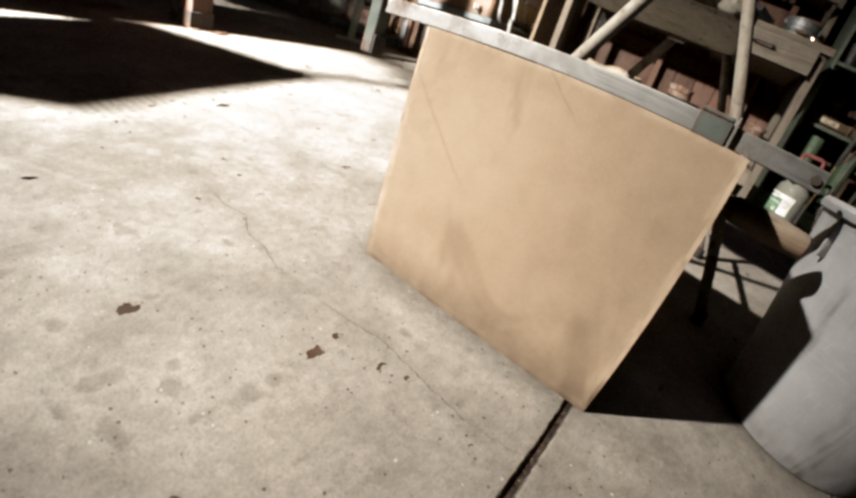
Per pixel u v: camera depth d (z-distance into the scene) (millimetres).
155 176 483
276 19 2596
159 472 214
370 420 302
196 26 1453
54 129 496
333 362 338
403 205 444
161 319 308
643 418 395
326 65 1505
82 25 1047
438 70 379
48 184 394
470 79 362
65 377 236
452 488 274
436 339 406
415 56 2849
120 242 363
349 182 650
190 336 306
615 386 427
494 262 395
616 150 306
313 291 406
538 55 448
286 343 338
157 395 254
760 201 2116
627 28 2618
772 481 365
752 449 399
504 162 363
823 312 355
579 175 328
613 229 323
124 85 721
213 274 375
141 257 357
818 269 372
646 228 308
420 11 519
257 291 377
